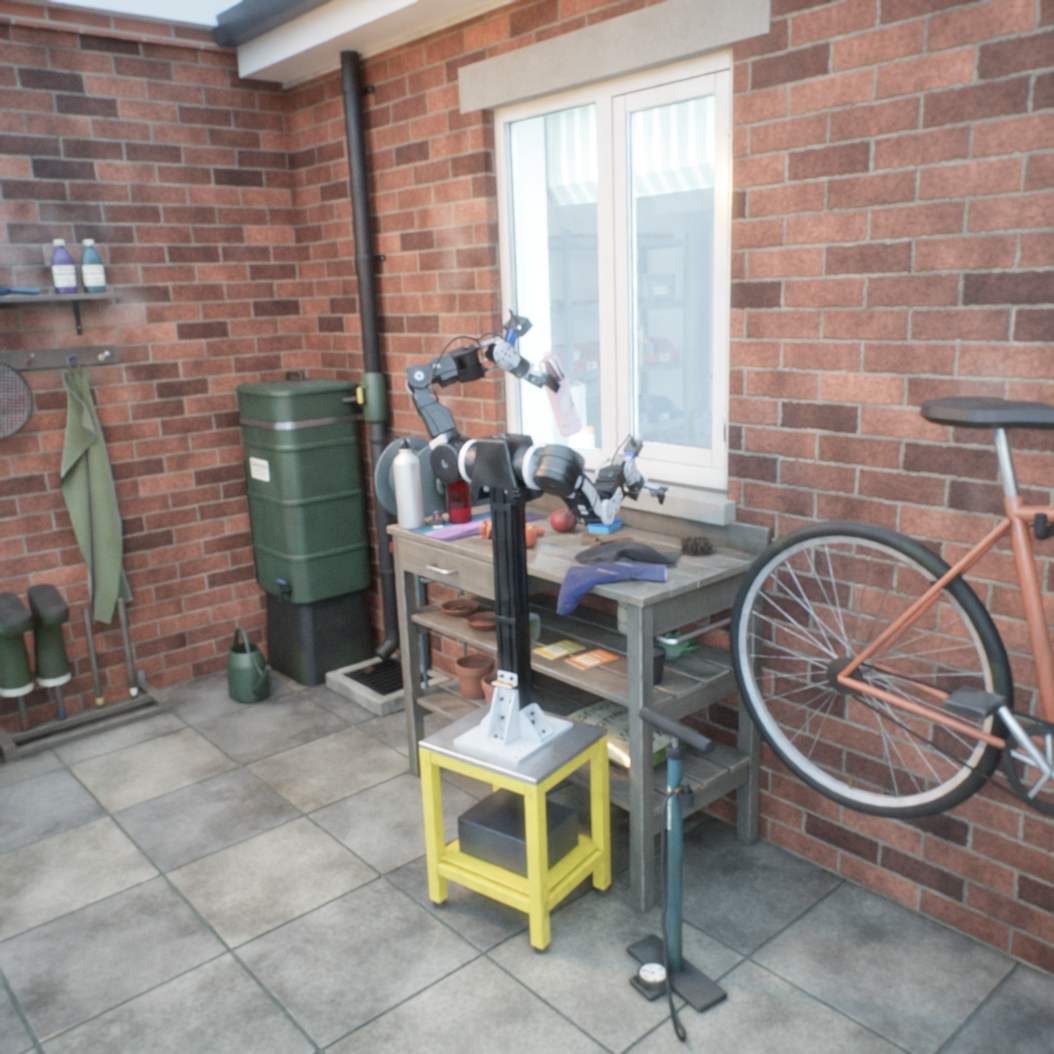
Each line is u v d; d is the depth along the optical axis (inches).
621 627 113.00
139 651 155.97
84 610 142.89
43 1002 88.33
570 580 95.13
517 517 90.60
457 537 112.90
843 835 101.32
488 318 129.53
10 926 99.37
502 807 99.66
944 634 88.59
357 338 155.31
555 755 91.79
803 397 95.17
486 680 119.40
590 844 99.49
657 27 99.92
